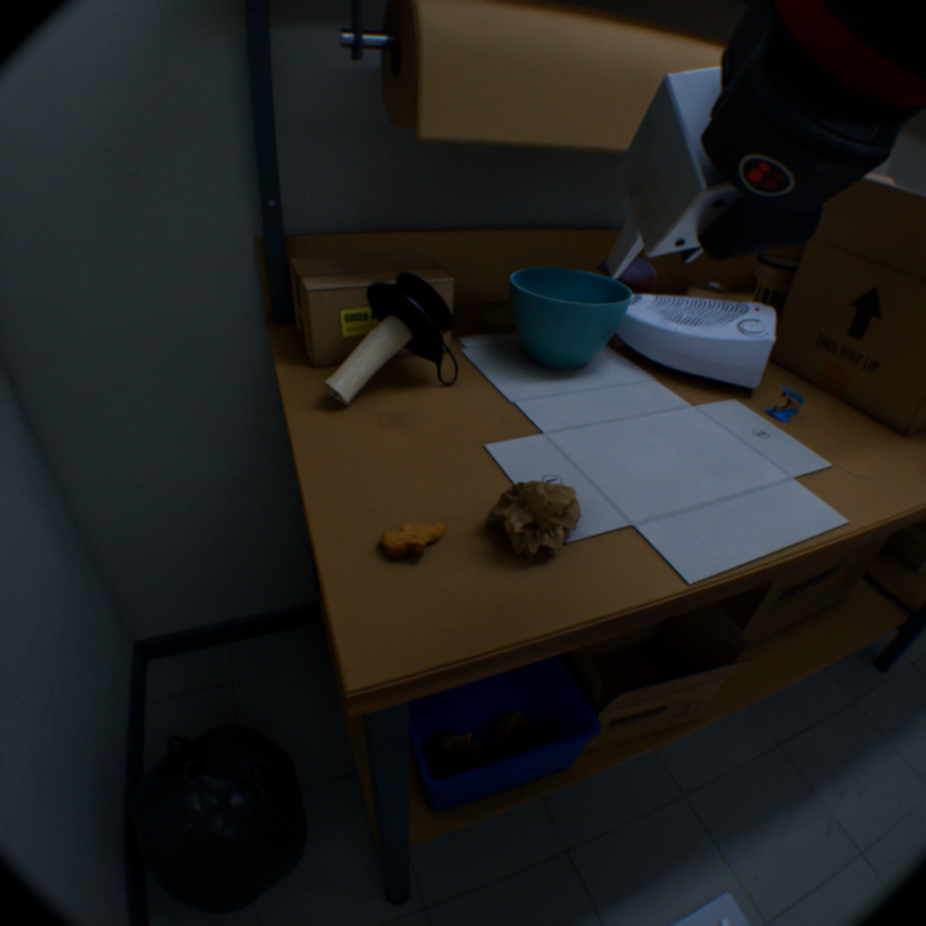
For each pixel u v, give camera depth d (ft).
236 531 3.927
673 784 3.756
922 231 2.011
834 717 4.218
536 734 3.253
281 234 2.702
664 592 1.534
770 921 2.955
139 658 4.085
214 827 2.521
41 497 2.937
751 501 1.902
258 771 2.808
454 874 3.208
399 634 1.360
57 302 2.633
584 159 3.243
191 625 4.303
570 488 1.629
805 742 4.034
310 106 2.566
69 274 2.583
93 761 2.866
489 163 3.060
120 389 3.029
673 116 0.789
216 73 2.328
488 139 2.087
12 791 1.926
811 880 3.153
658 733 3.430
